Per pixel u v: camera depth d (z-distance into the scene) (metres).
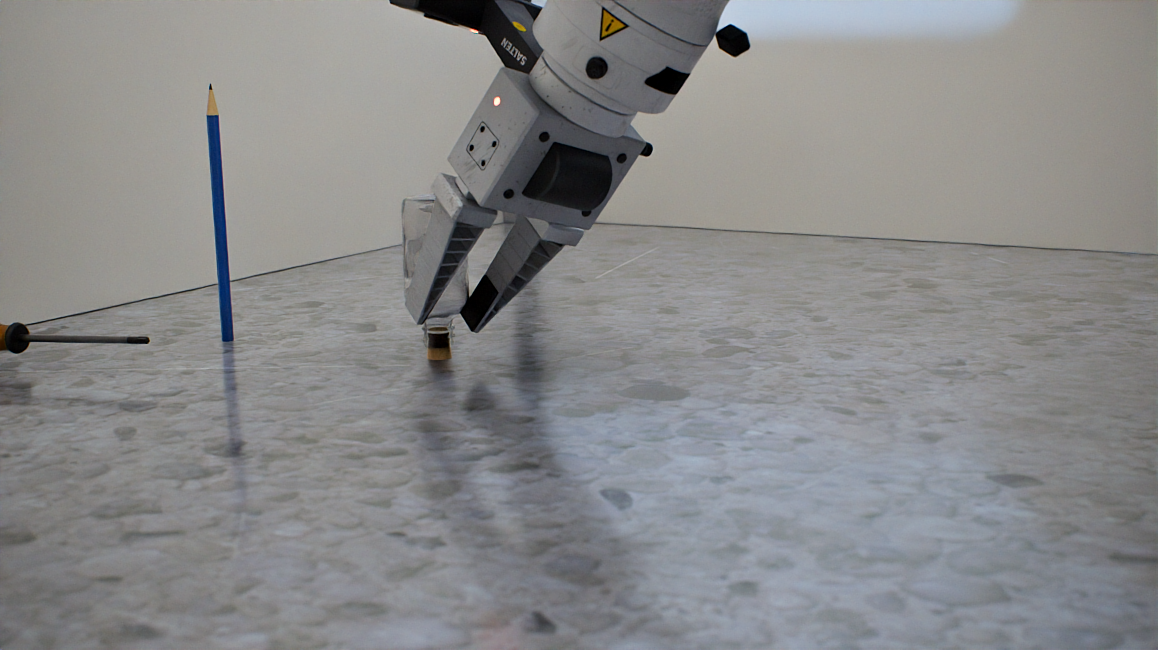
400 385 0.807
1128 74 1.211
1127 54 1.209
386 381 0.817
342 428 0.719
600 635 0.463
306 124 1.240
